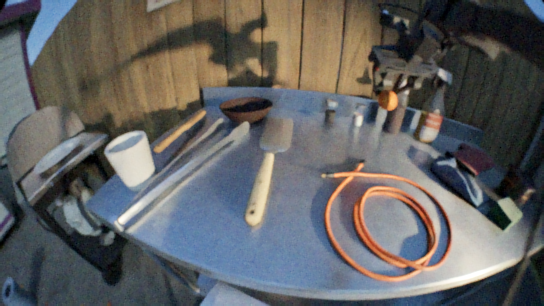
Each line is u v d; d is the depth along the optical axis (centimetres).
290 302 62.1
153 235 21.4
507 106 37.7
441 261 16.3
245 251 21.1
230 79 66.2
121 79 73.0
